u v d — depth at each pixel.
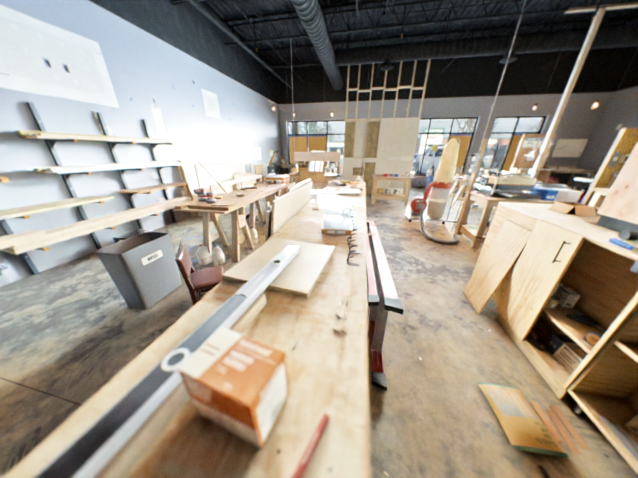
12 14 2.192
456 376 1.396
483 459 1.014
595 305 1.325
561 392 1.251
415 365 1.468
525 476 0.959
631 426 1.022
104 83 3.031
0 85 2.165
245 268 0.844
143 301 1.932
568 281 1.508
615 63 6.425
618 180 1.275
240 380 0.323
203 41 4.726
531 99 7.179
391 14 4.270
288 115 9.016
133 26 3.325
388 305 1.101
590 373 1.117
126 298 1.941
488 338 1.683
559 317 1.348
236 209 2.682
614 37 4.385
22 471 0.315
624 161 5.223
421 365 1.468
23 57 2.294
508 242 1.782
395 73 7.676
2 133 2.208
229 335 0.403
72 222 2.830
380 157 7.065
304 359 0.494
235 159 6.124
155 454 0.336
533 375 1.401
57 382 1.341
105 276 2.492
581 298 1.411
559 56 6.623
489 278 1.902
